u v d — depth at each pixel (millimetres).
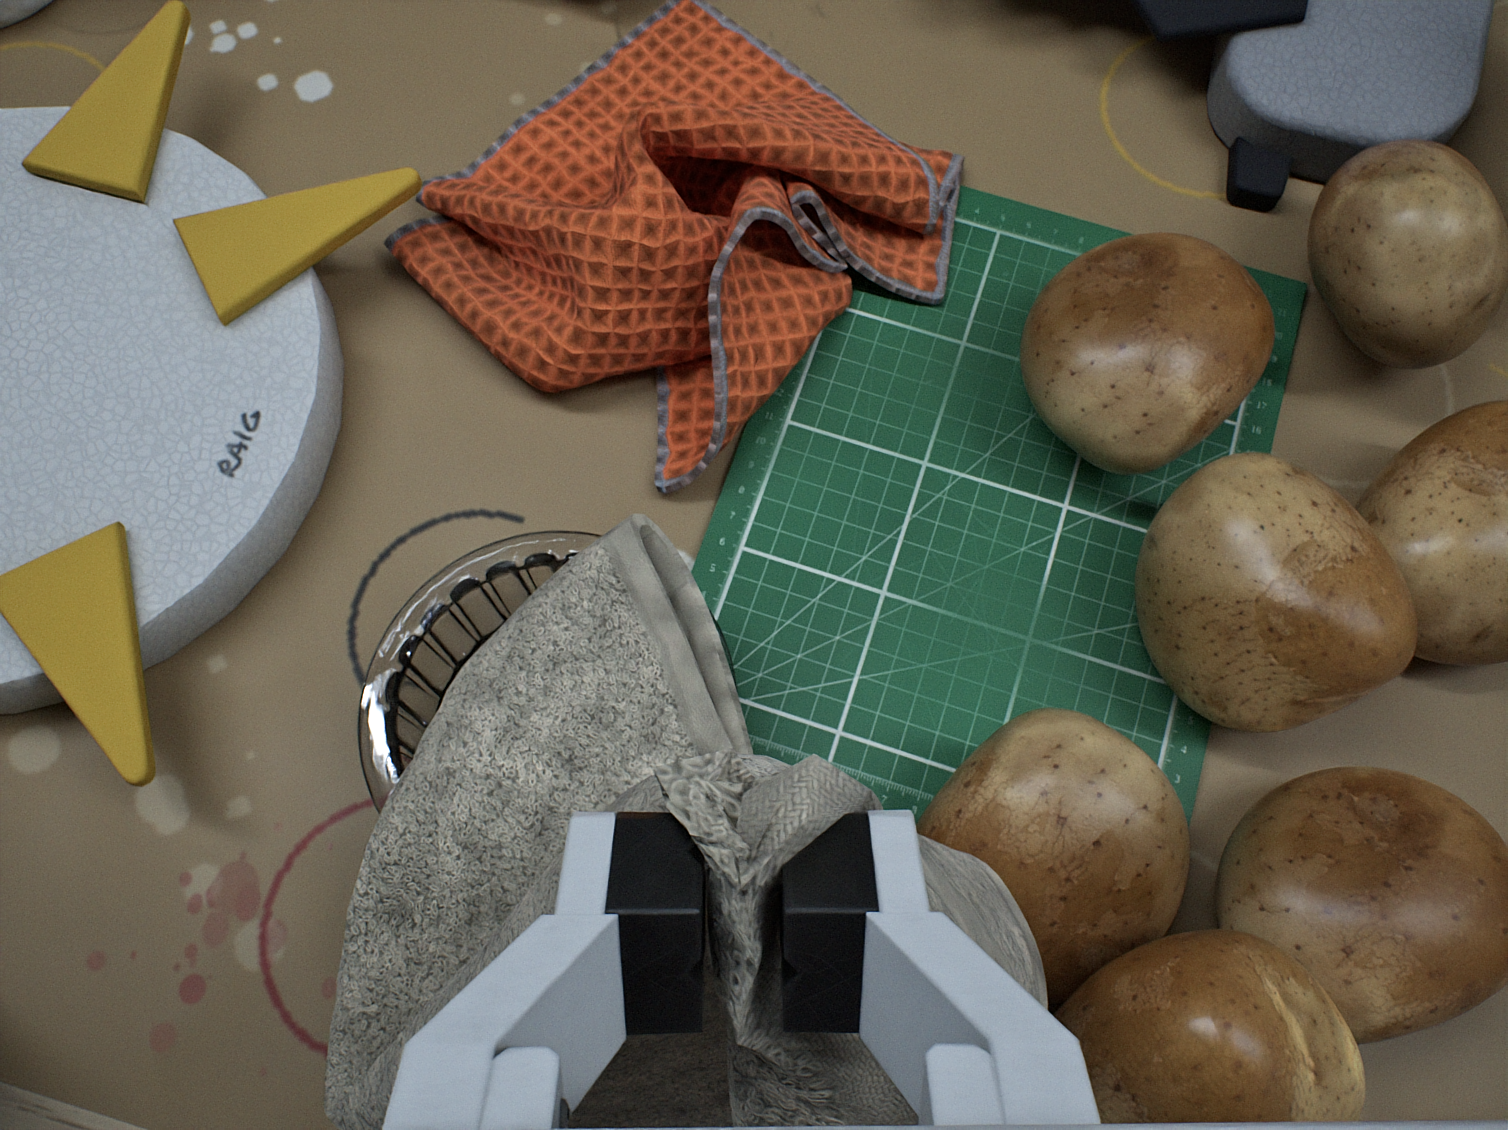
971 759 373
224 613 438
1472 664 421
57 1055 394
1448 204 410
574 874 137
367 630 442
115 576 407
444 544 453
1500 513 399
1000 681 435
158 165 471
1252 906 369
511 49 528
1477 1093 395
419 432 468
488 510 457
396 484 460
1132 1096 321
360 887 358
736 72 520
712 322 433
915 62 528
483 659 380
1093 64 529
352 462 463
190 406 437
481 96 519
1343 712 436
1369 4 504
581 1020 131
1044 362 427
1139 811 353
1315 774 394
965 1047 117
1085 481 461
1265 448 467
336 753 427
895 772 424
